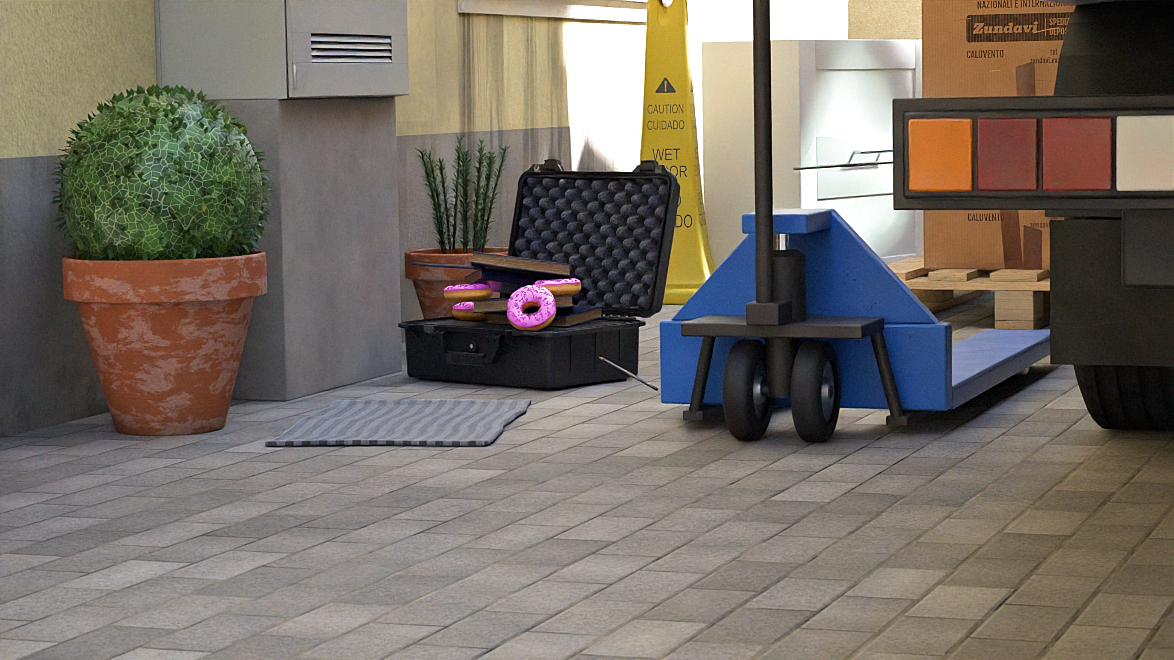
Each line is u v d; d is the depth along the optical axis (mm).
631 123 8229
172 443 4777
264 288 4939
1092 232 4306
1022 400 5183
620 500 4021
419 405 5232
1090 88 4387
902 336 4692
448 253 6431
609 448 4603
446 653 2951
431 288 6220
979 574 3364
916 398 4694
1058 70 4431
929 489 4073
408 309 6643
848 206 7954
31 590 3375
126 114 4811
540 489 4146
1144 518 3768
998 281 6656
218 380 4899
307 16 5384
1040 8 6708
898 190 3293
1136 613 3100
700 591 3285
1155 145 3139
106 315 4824
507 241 7266
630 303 5750
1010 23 6736
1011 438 4636
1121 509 3850
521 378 5523
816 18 10277
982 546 3566
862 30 11276
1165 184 3139
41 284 5027
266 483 4265
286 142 5377
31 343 4997
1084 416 4919
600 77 7960
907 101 3278
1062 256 4326
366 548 3639
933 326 4672
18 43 4943
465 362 5583
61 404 5101
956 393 4750
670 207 5712
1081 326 4326
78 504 4081
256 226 4934
